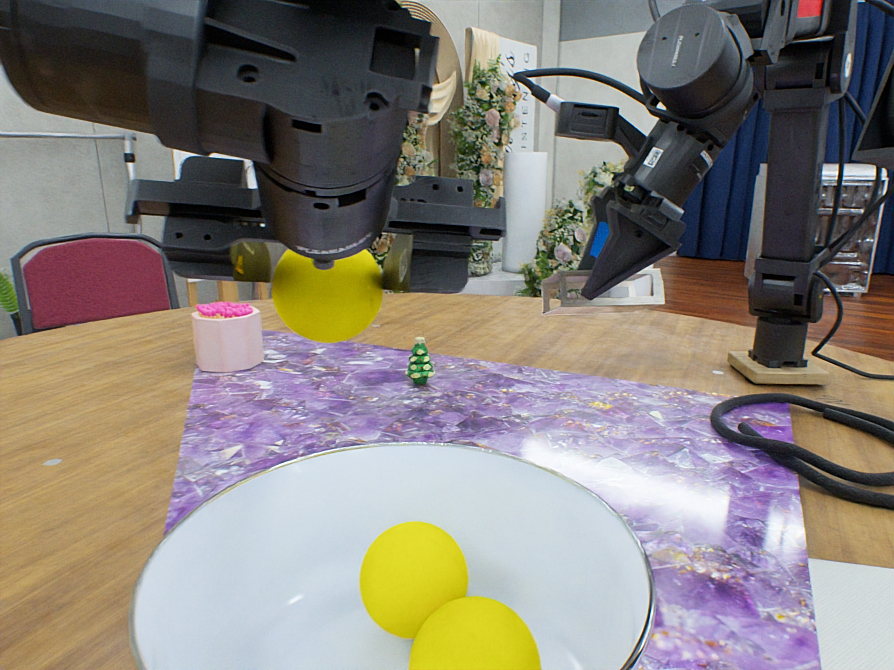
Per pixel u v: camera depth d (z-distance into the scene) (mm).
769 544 469
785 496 536
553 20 6920
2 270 3154
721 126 493
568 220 4103
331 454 412
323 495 410
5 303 2941
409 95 187
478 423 685
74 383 804
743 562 448
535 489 391
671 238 475
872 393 799
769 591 418
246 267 318
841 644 379
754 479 564
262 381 816
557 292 3996
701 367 894
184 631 325
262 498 382
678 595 415
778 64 690
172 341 994
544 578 397
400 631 352
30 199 3200
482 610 305
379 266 3711
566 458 604
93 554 458
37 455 609
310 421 691
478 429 670
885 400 775
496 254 5214
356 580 425
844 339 3683
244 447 629
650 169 508
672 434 656
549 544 389
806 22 584
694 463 594
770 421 688
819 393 797
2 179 3091
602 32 6770
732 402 717
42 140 3200
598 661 347
